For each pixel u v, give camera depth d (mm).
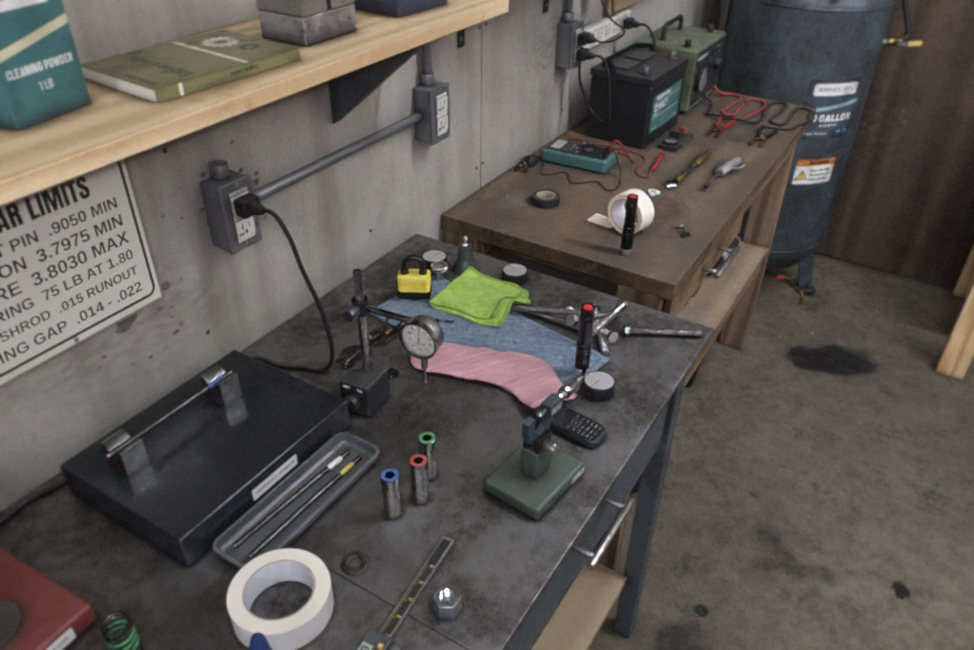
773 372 2713
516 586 910
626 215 1512
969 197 2980
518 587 909
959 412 2551
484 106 1724
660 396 1200
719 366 2737
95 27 910
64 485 1030
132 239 1040
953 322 2988
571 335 1331
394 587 906
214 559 935
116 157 722
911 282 3229
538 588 908
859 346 2848
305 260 1365
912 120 2954
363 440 1083
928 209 3078
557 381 1206
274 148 1217
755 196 2064
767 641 1851
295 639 830
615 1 2106
